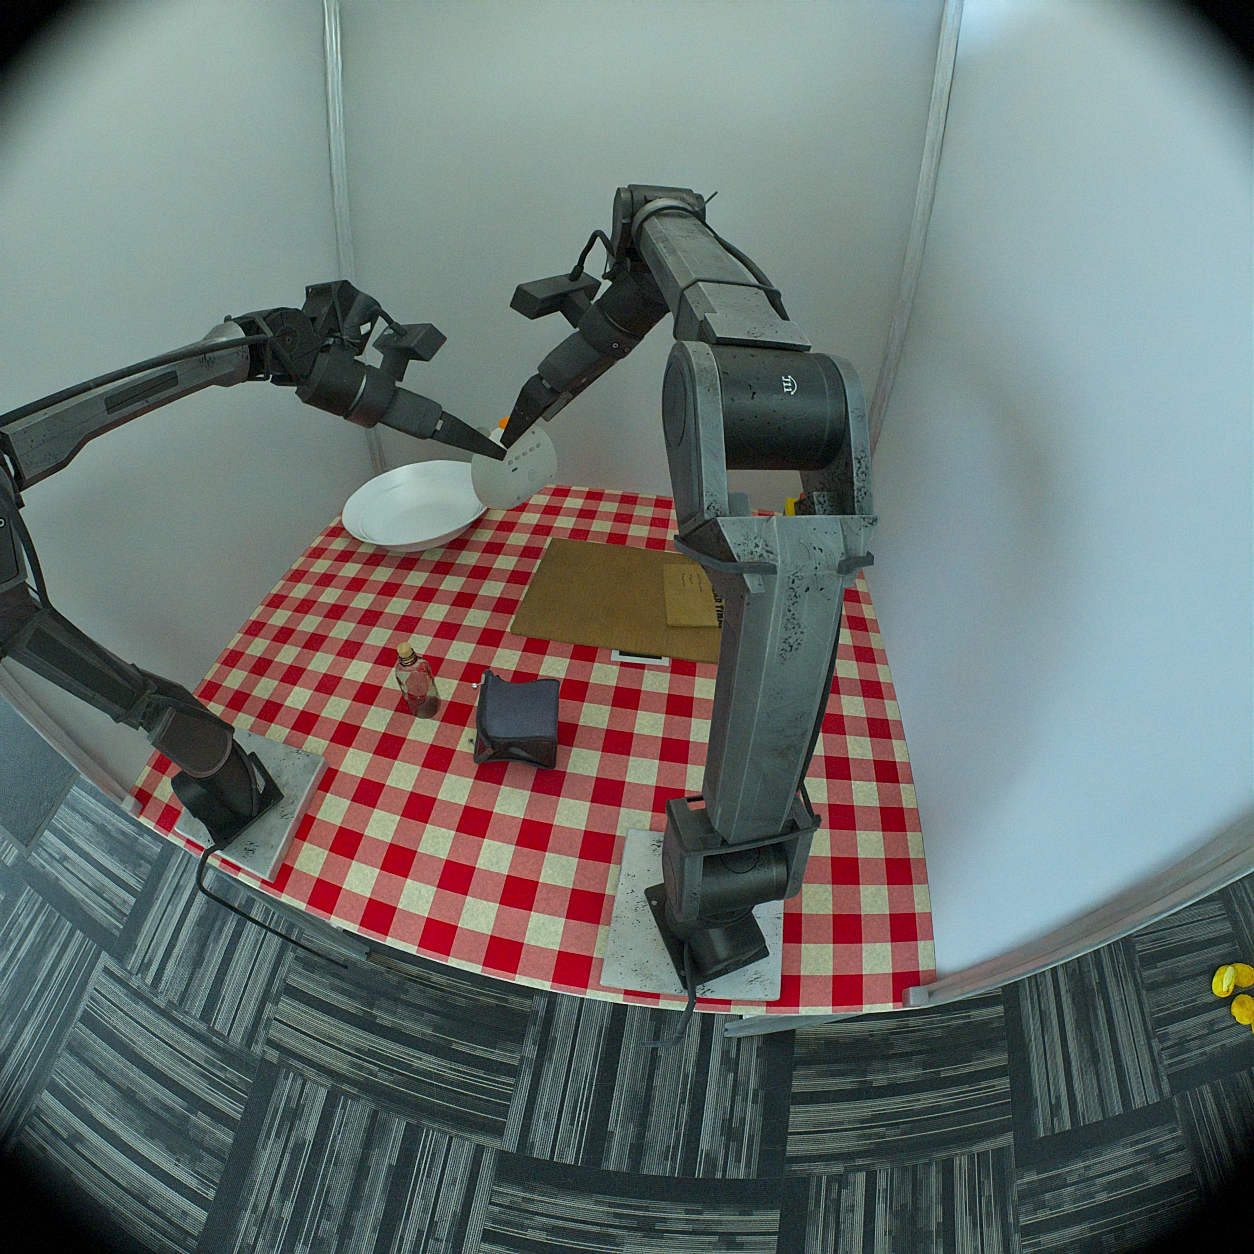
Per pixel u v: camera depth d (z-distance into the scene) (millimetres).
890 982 362
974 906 344
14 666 275
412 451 943
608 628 679
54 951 709
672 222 306
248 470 612
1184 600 189
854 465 212
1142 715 214
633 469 914
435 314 752
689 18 392
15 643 181
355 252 674
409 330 435
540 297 415
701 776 533
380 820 468
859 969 375
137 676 293
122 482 394
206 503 541
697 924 339
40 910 771
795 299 668
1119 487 250
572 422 867
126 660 430
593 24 409
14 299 206
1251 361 128
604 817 494
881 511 745
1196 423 173
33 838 913
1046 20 191
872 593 755
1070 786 271
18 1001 576
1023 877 294
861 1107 744
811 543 200
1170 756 185
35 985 624
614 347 460
